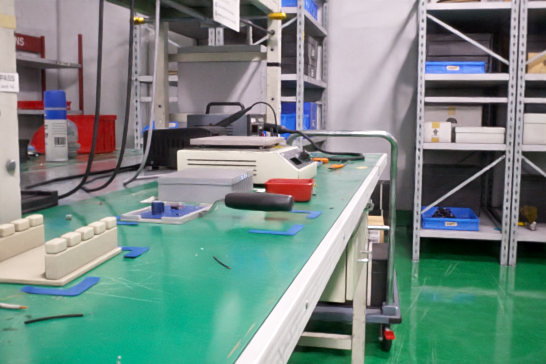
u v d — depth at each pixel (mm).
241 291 427
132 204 835
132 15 883
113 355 310
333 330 2566
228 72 2051
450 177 4301
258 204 707
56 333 340
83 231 477
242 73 2041
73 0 5423
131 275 466
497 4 3536
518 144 3628
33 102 4684
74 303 395
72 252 455
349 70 4961
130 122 5428
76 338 333
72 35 5462
